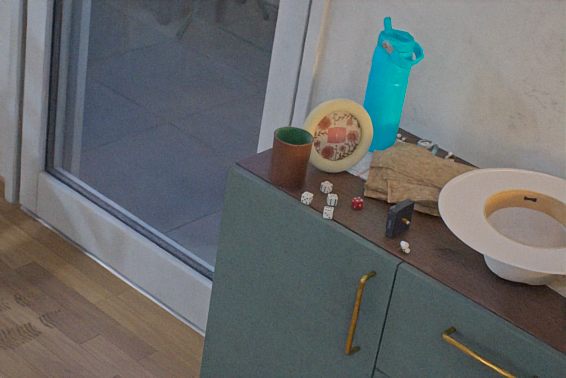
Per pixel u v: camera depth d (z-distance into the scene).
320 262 2.163
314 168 2.288
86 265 3.320
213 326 2.418
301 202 2.175
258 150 2.796
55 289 3.204
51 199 3.411
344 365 2.198
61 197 3.376
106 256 3.314
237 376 2.413
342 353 2.193
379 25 2.454
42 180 3.414
